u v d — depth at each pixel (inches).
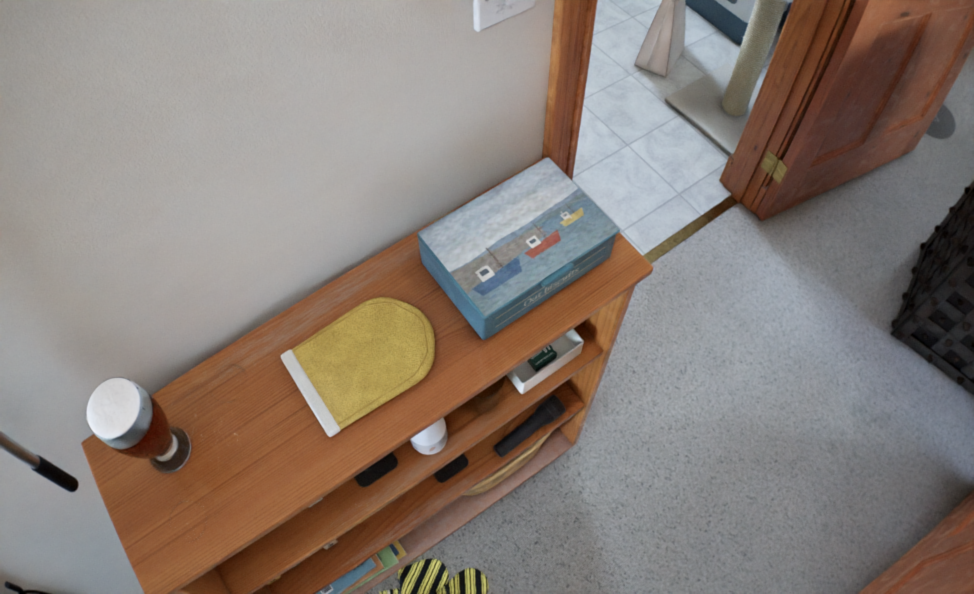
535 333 34.68
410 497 51.72
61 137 20.63
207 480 31.11
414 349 33.88
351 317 34.79
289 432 32.30
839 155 74.99
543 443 64.69
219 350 36.25
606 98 90.99
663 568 61.78
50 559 40.02
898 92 68.12
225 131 25.66
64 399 30.40
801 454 66.69
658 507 64.69
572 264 33.35
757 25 74.87
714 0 95.11
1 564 36.07
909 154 86.82
